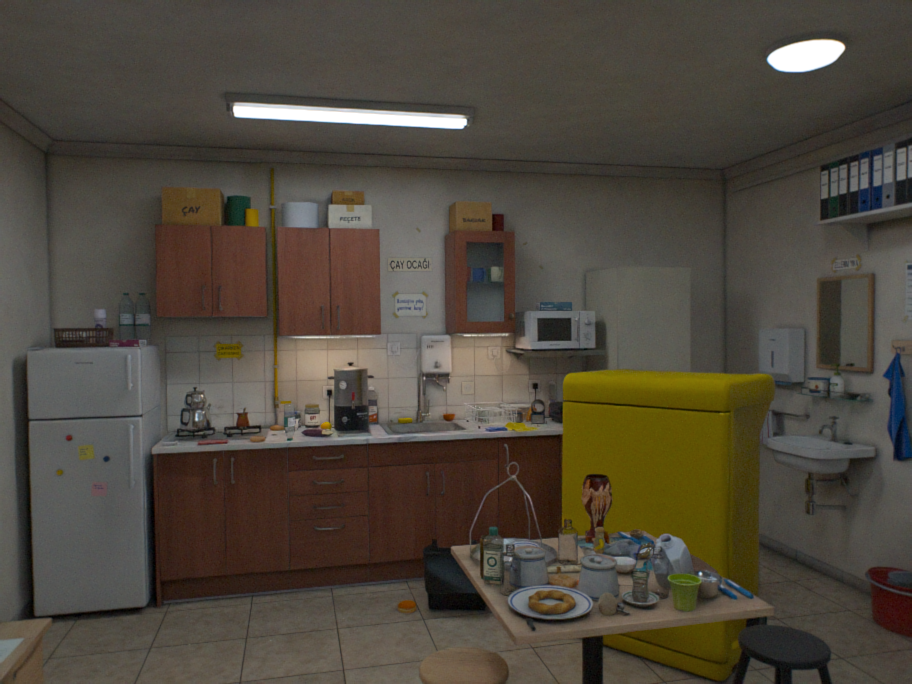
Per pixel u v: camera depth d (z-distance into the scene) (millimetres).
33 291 4028
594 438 3432
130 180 4381
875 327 3956
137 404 3819
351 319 4391
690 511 3127
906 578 3627
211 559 3999
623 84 3336
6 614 3575
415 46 2854
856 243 4079
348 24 2639
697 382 3123
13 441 3703
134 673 3201
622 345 4587
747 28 2711
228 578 4086
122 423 3805
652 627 1999
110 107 3607
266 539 4063
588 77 3236
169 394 4463
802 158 4496
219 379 4527
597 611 2069
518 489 4395
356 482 4169
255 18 2579
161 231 4130
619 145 4488
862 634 3524
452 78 3231
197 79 3210
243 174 4529
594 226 5077
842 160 3827
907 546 3774
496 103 3605
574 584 2250
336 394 4373
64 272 4314
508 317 4618
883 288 3898
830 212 3930
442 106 3631
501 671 2270
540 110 3731
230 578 4088
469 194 4864
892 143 3511
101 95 3418
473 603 3849
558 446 4445
